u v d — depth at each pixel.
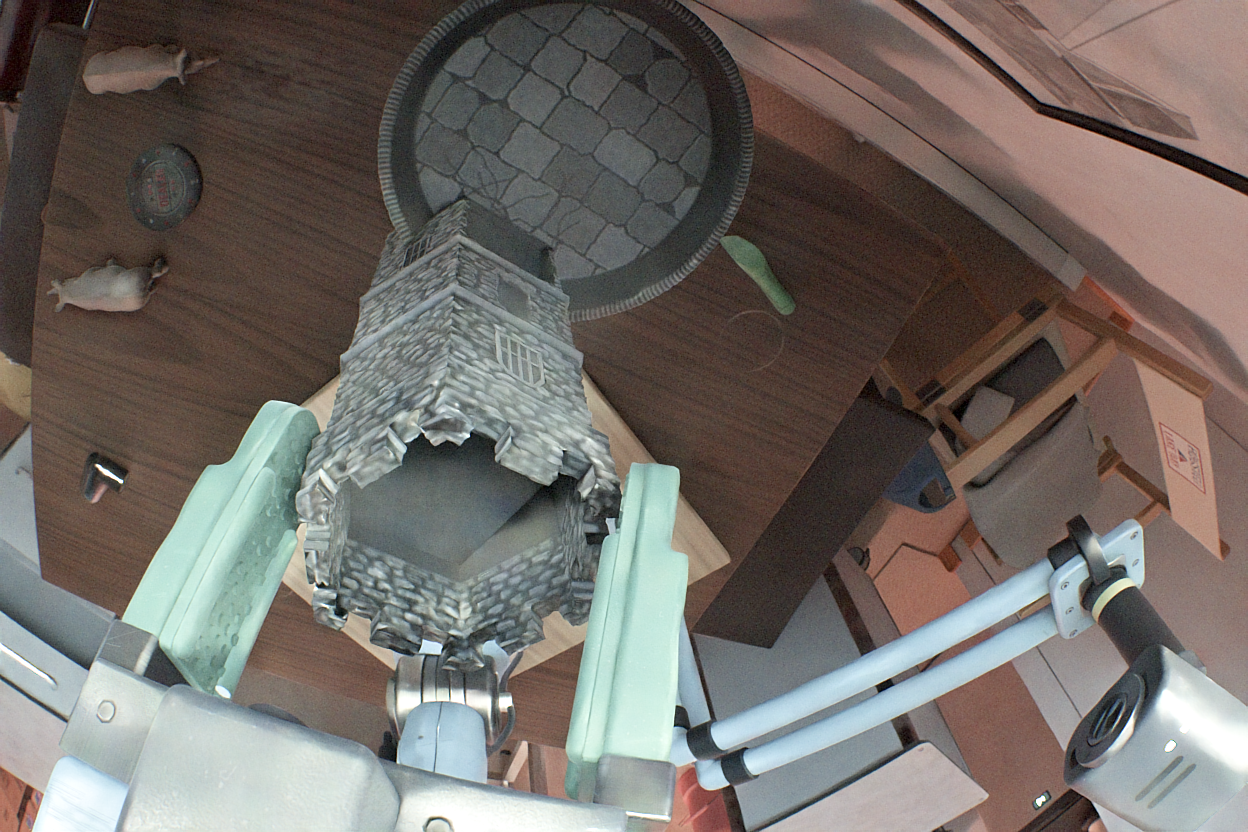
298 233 0.553
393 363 0.179
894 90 0.954
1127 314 1.683
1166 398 0.994
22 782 1.793
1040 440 1.284
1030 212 1.278
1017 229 1.396
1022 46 0.399
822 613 1.494
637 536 0.144
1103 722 0.222
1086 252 1.234
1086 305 1.749
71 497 0.638
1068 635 0.340
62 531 0.658
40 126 0.561
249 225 0.540
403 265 0.240
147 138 0.476
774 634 1.121
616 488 0.165
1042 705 1.598
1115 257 1.030
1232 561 1.232
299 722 0.080
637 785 0.106
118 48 0.425
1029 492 1.380
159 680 0.109
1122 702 0.218
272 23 0.455
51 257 0.503
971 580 2.001
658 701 0.118
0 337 0.672
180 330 0.574
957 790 1.282
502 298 0.216
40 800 2.061
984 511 1.352
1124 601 0.297
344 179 0.538
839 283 0.656
